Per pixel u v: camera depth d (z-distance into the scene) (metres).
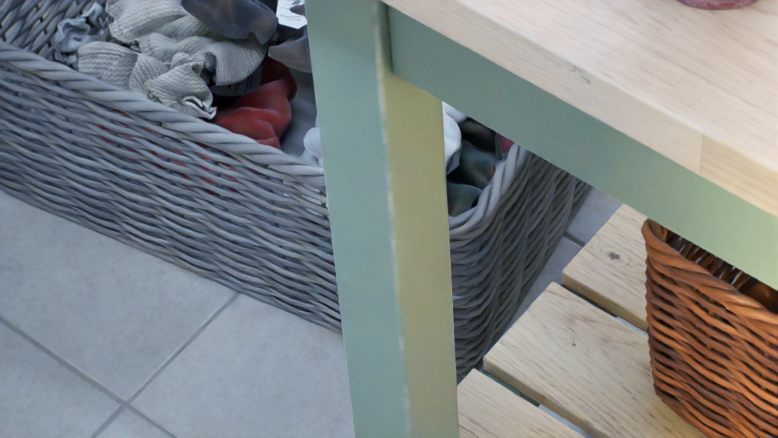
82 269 2.265
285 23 2.199
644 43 1.201
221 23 2.185
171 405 2.162
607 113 1.209
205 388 2.172
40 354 2.206
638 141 1.209
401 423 1.725
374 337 1.659
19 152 2.244
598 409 1.875
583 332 1.922
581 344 1.915
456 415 1.787
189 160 2.082
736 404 1.774
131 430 2.147
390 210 1.520
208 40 2.247
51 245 2.286
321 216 2.054
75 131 2.364
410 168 1.510
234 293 2.239
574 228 2.266
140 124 2.079
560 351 1.912
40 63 2.084
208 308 2.228
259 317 2.219
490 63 1.344
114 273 2.260
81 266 2.268
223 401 2.162
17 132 2.335
